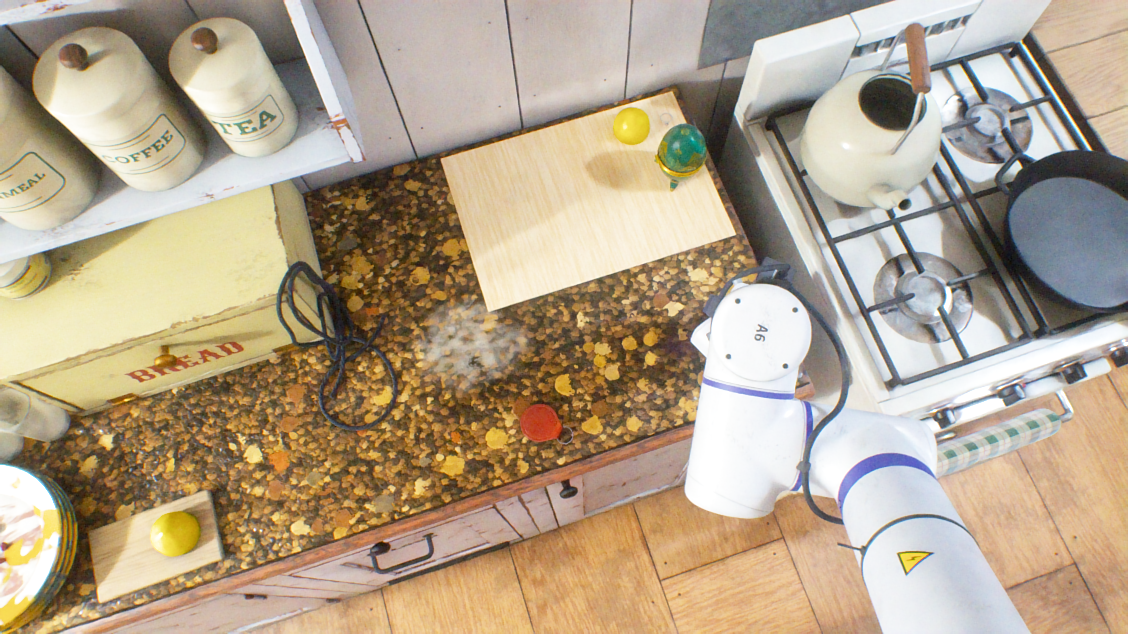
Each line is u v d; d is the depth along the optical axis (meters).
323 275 1.211
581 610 1.904
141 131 0.844
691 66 1.293
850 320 1.176
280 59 0.995
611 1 1.092
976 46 1.306
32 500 1.054
